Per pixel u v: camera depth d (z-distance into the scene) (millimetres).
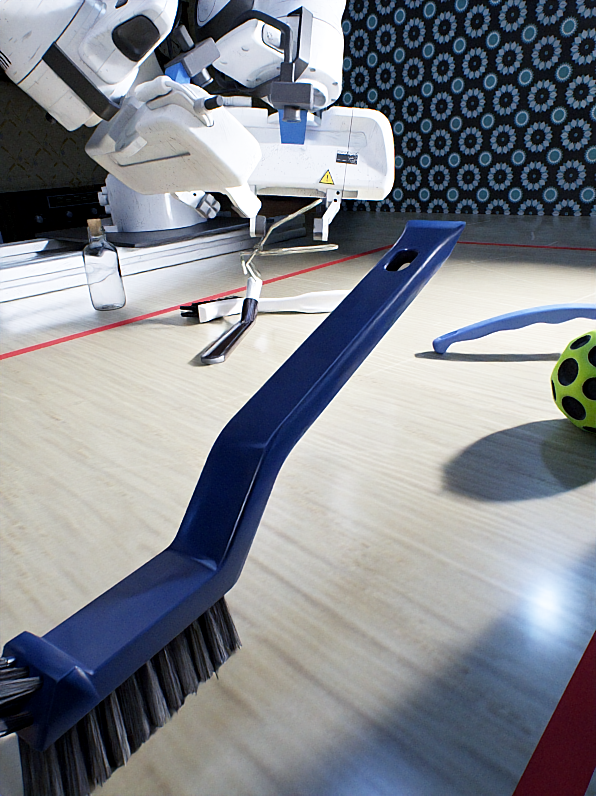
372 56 1390
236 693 208
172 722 199
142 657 178
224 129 457
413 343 544
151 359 544
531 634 225
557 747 184
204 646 210
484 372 469
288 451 219
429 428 385
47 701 155
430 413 406
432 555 270
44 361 555
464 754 184
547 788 174
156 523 305
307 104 539
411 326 592
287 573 264
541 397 420
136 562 277
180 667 204
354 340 246
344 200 1564
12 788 183
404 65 1348
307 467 348
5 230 3073
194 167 492
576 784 174
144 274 918
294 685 210
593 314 486
